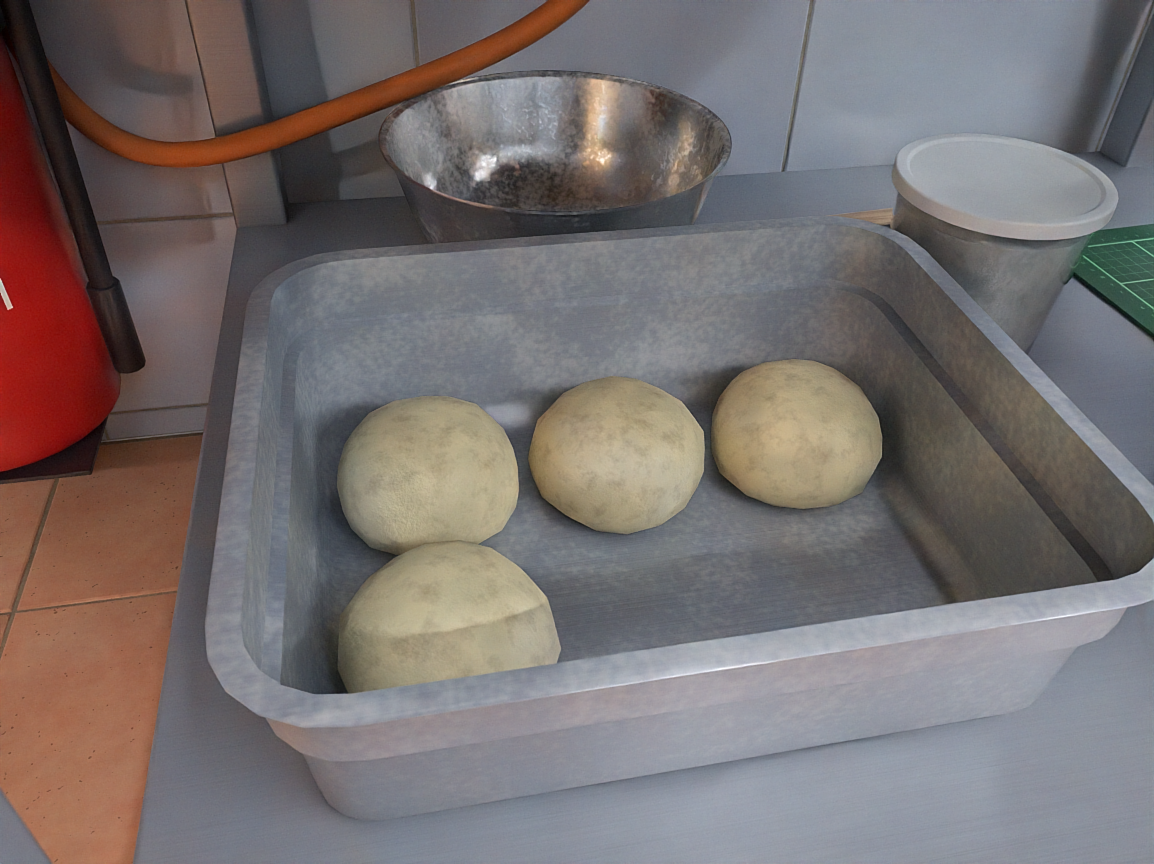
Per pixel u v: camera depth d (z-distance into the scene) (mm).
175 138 691
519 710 285
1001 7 752
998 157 557
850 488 452
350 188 741
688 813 346
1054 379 561
